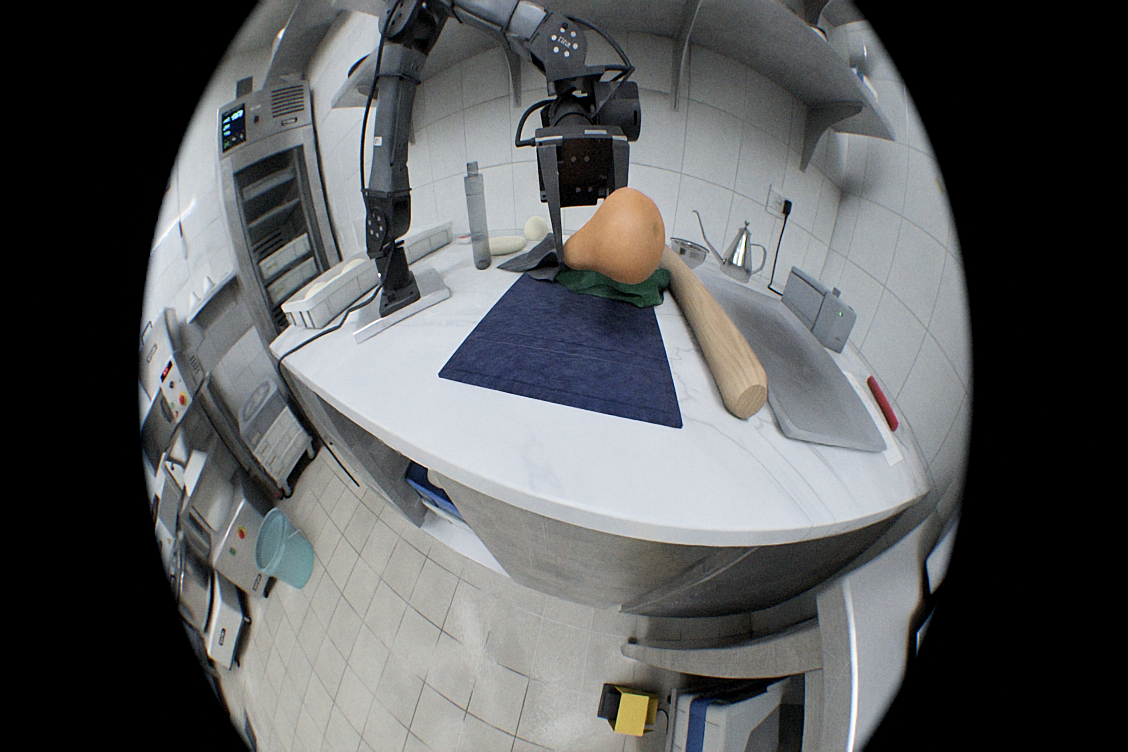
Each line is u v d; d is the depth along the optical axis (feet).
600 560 0.805
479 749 1.085
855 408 0.479
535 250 1.473
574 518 0.450
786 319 1.118
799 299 1.114
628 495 0.423
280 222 2.097
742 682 1.007
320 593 1.716
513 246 1.716
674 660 0.906
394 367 0.719
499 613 2.249
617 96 0.591
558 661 1.888
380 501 3.070
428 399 0.608
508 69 1.452
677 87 1.162
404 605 2.095
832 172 0.783
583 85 0.621
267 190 1.219
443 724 1.204
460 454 0.488
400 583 2.281
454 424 0.548
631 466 0.468
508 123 1.796
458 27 0.877
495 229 2.519
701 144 1.440
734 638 1.666
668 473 0.450
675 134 1.483
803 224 1.305
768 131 1.041
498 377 0.650
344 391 0.627
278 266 1.939
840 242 1.011
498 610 2.273
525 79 1.501
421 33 0.401
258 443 1.804
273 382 2.417
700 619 1.986
